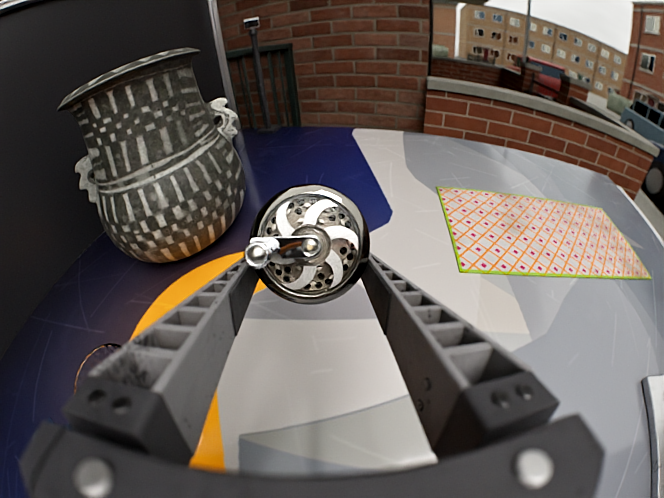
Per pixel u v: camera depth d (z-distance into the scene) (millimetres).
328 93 1314
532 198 433
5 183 225
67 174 353
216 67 683
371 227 398
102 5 271
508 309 270
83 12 241
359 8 942
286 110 1322
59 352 248
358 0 914
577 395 175
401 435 191
